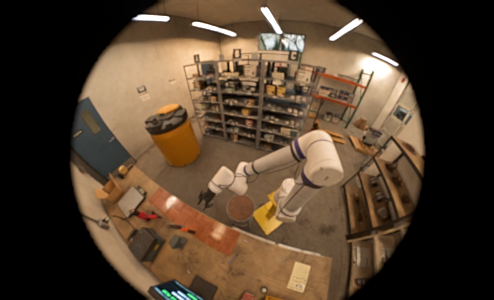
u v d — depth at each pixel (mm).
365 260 857
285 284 536
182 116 1926
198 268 613
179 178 2228
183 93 3570
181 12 1781
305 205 1821
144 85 2210
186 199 1897
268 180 2235
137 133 2464
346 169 2375
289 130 2187
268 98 2483
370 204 1136
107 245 413
